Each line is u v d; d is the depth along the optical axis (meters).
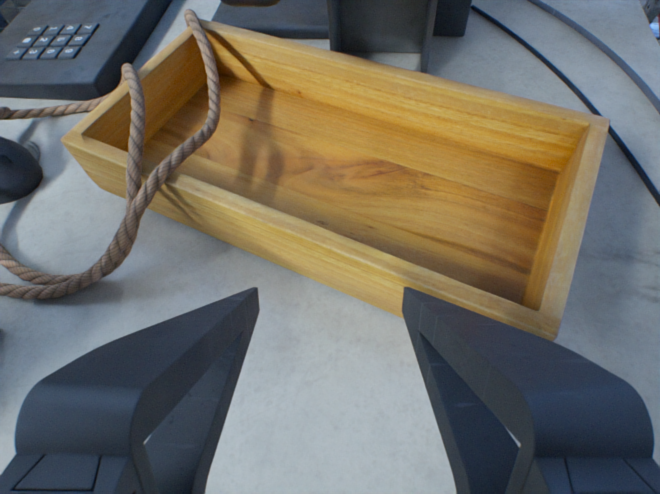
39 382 0.072
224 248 0.281
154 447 0.101
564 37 0.376
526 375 0.076
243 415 0.223
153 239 0.289
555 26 0.386
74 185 0.322
